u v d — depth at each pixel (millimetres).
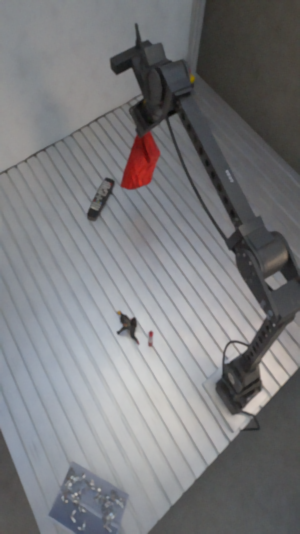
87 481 861
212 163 586
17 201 1249
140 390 975
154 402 962
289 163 1617
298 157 1552
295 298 526
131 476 881
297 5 1223
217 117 1472
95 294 1099
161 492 873
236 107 1749
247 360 752
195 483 1646
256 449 1718
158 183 1304
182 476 885
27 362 999
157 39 1367
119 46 1265
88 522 811
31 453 897
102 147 1377
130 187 1030
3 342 1023
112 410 949
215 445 918
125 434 924
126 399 963
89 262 1148
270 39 1384
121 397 965
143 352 1022
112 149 1373
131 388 976
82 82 1272
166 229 1214
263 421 1776
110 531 799
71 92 1267
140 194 1279
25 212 1229
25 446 915
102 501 855
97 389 972
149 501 869
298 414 1795
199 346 1035
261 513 1601
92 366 1000
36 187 1279
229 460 1693
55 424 929
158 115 764
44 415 938
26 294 1105
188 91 615
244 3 1410
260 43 1435
